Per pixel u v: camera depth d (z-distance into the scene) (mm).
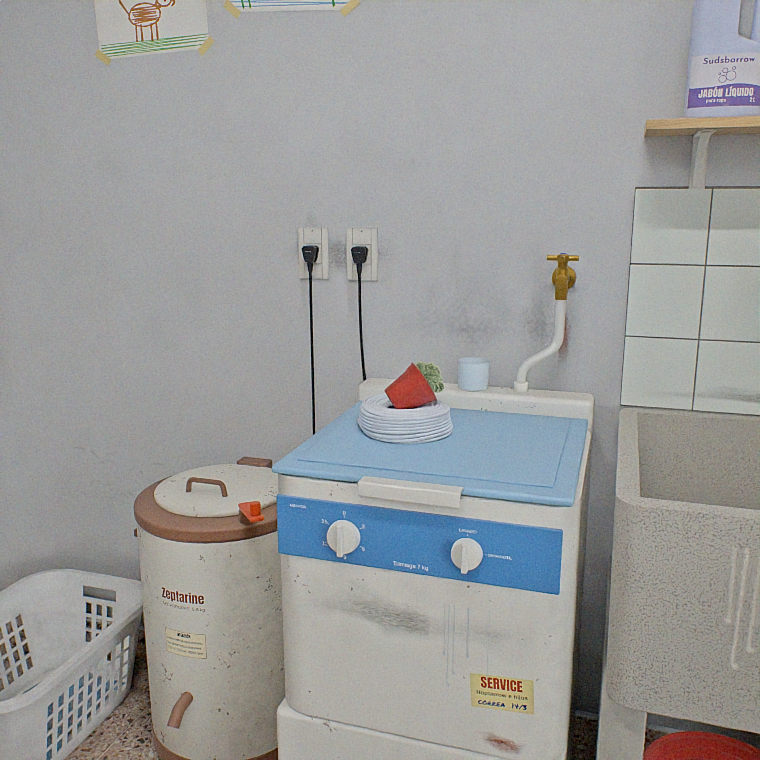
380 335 1753
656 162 1499
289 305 1807
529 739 1198
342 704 1292
